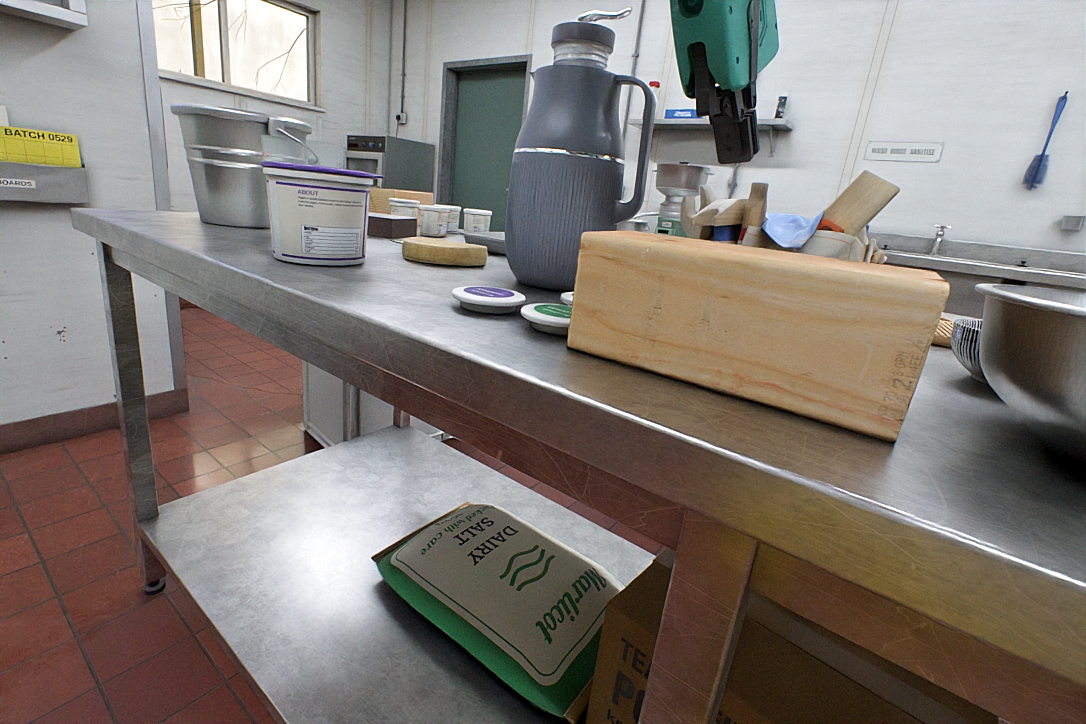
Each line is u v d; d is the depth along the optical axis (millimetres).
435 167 4857
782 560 262
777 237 465
